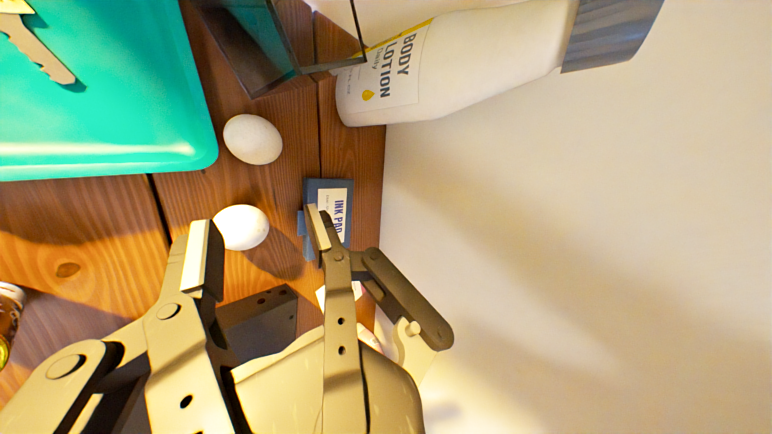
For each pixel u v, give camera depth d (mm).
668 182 144
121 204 125
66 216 111
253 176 181
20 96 93
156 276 146
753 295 130
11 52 89
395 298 85
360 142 277
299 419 53
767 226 122
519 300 228
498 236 231
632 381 176
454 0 218
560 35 103
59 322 117
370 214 335
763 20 113
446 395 335
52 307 114
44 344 115
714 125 128
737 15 117
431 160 273
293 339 220
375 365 66
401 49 160
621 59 100
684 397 158
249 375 57
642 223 156
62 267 114
